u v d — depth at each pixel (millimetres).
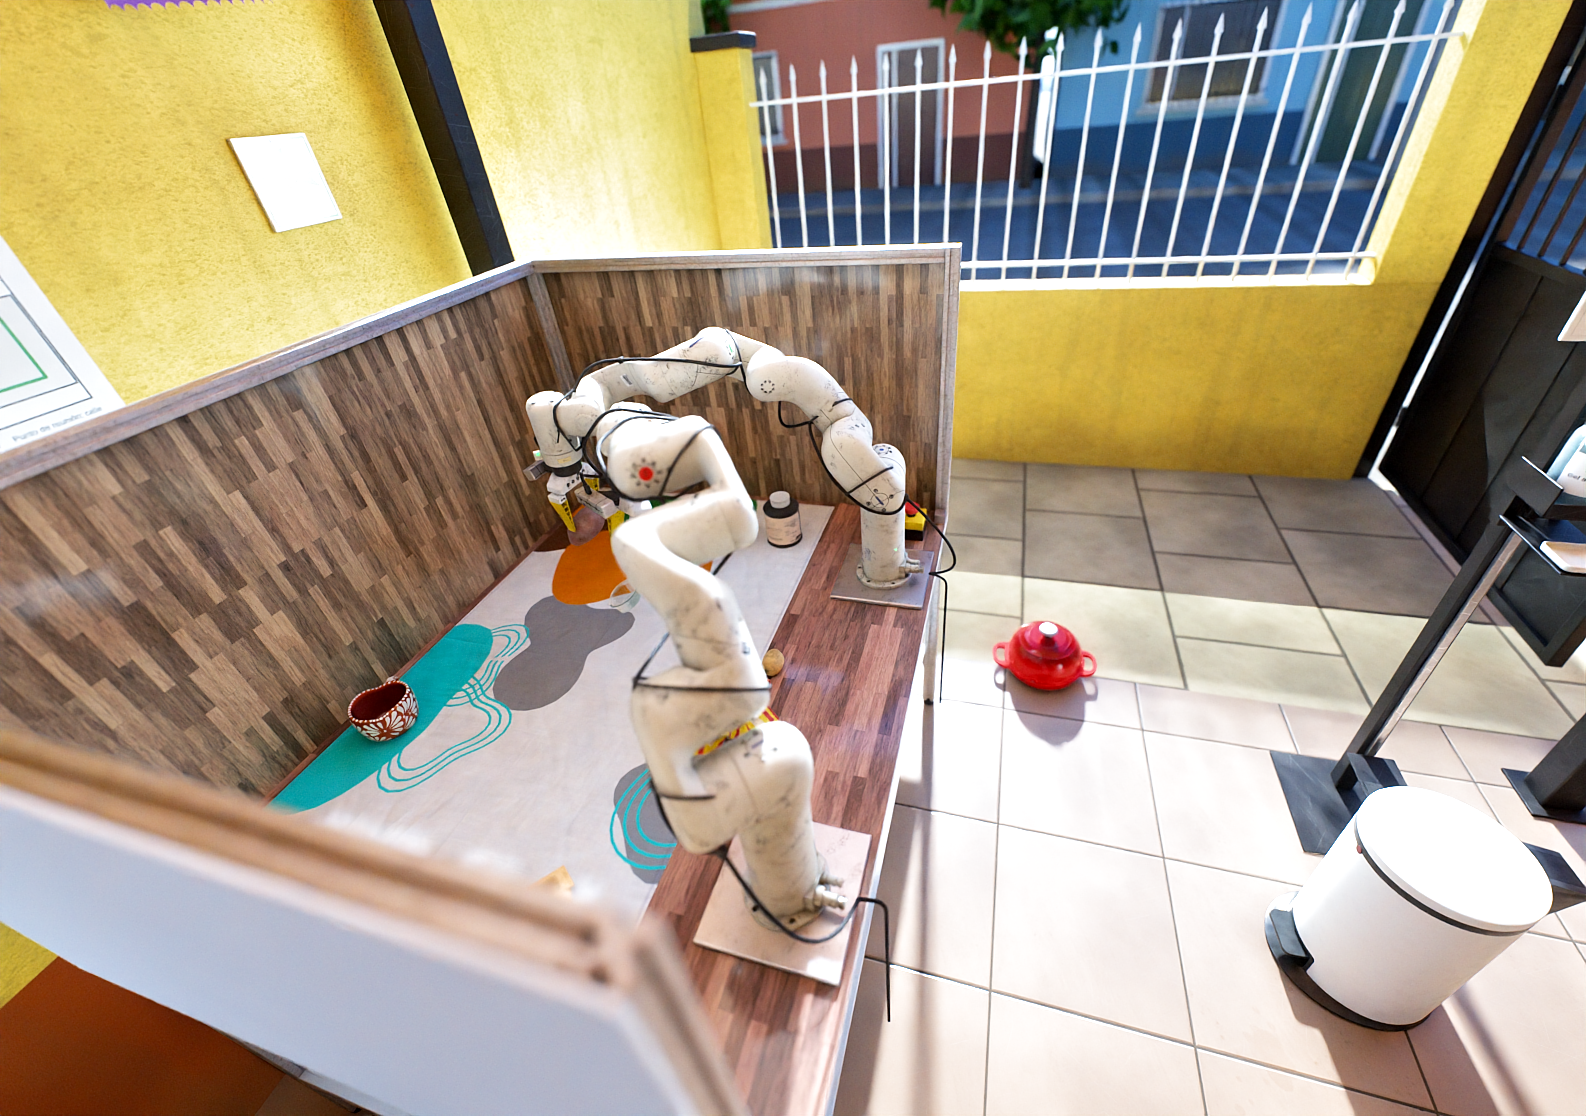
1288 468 2933
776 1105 720
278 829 320
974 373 3078
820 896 855
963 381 3115
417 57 1325
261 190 1177
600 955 260
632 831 1007
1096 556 2599
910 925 1523
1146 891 1540
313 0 1240
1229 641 2167
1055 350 2916
